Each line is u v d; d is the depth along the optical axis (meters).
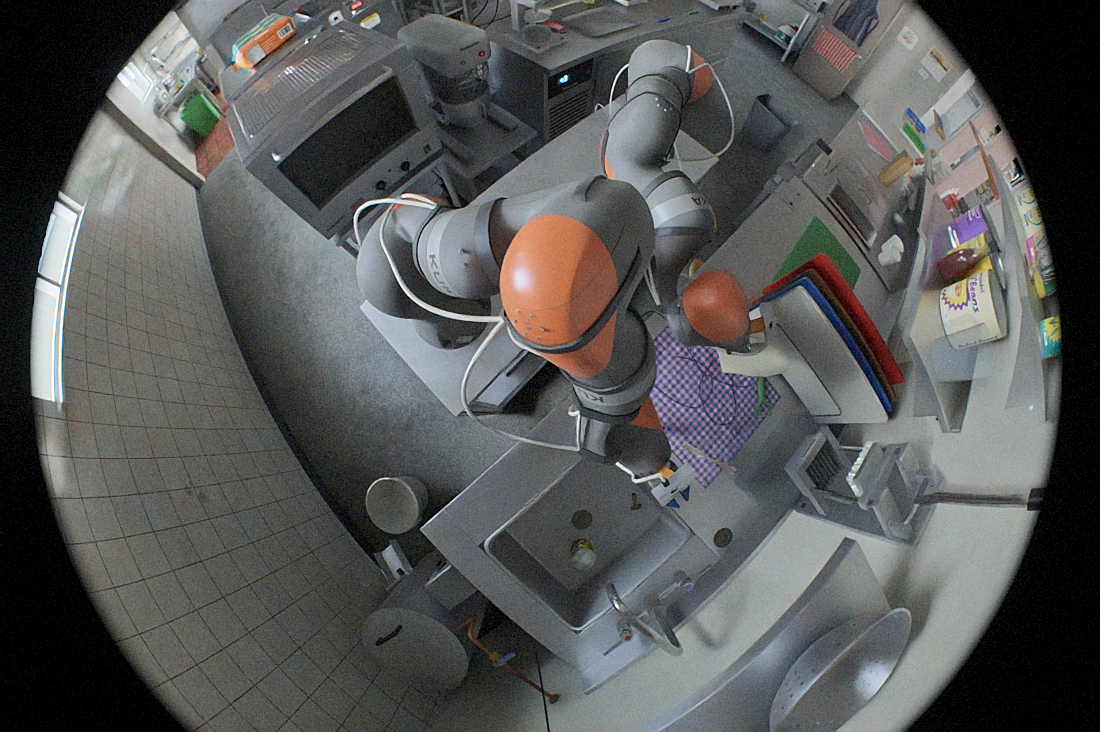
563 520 1.081
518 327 0.336
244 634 0.587
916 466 0.406
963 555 0.190
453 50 0.895
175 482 0.744
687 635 0.672
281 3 1.155
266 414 1.637
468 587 0.914
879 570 0.371
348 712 0.641
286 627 0.776
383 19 1.761
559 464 0.879
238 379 1.561
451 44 0.879
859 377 0.612
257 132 0.609
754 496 0.861
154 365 0.909
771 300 0.755
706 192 2.004
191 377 1.157
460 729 0.762
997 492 0.176
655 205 0.572
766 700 0.244
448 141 1.437
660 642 0.521
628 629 0.753
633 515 1.083
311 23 0.720
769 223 0.995
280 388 1.800
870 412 0.631
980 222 0.324
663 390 0.908
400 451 1.754
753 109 1.835
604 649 0.790
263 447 1.431
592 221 0.293
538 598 0.822
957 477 0.310
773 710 0.200
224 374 1.452
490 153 1.477
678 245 0.573
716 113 2.140
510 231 0.400
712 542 0.842
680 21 1.213
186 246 1.580
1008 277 0.284
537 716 0.685
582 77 1.314
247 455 1.274
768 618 0.526
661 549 0.895
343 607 1.117
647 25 1.188
